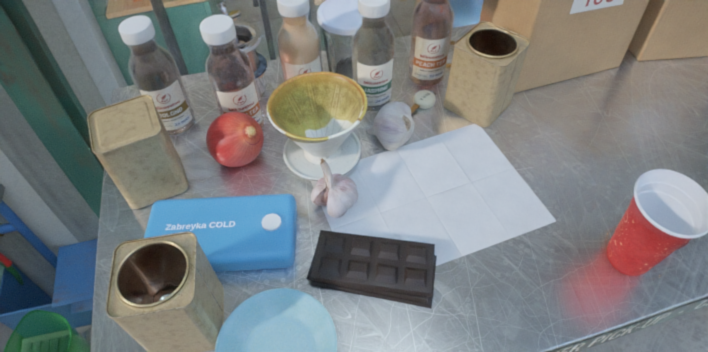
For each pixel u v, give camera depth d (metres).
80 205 1.076
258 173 0.611
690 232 0.444
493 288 0.501
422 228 0.550
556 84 0.702
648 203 0.485
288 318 0.483
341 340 0.471
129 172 0.533
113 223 0.568
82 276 1.106
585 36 0.644
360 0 0.560
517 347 0.461
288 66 0.619
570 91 0.691
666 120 0.650
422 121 0.662
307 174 0.591
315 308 0.476
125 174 0.533
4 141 0.885
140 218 0.572
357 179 0.599
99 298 0.507
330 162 0.602
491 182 0.590
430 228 0.550
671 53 0.725
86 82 0.917
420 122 0.660
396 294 0.488
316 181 0.599
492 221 0.553
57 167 0.972
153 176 0.553
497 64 0.575
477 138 0.637
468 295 0.497
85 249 1.153
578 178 0.590
